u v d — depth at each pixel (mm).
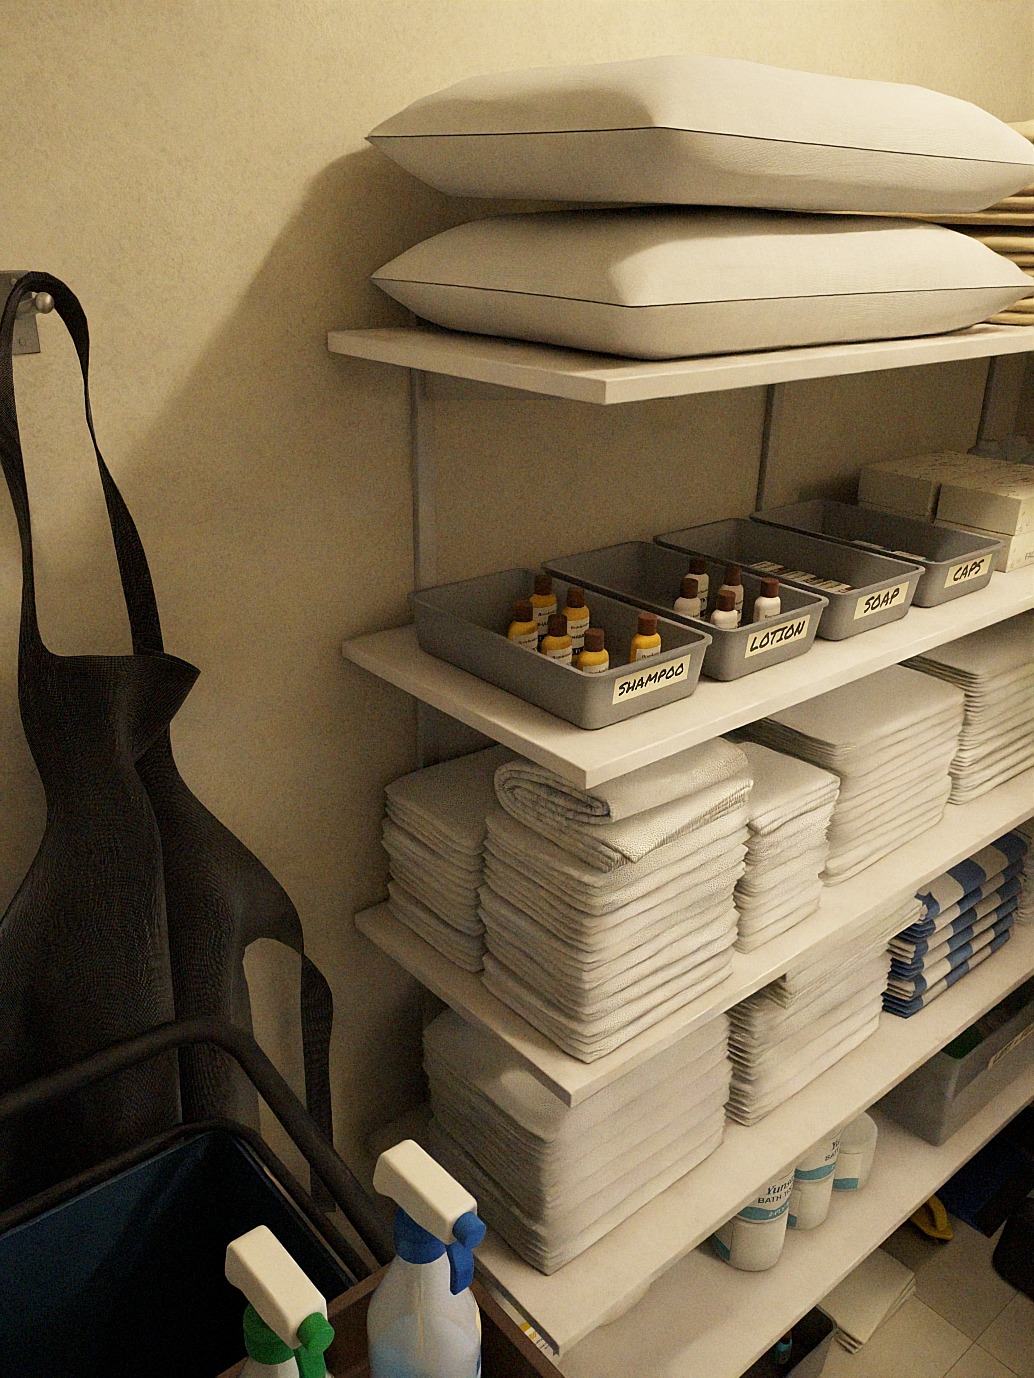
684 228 915
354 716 1277
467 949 1248
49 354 946
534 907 1122
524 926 1131
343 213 1078
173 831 1105
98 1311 1077
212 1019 1084
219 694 1154
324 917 1343
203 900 1135
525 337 996
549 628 1064
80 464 991
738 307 922
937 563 1315
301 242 1060
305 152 1035
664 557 1349
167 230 977
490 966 1207
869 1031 1665
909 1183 1876
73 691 979
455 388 1145
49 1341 1050
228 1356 1215
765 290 939
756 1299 1671
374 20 1039
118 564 1001
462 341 1032
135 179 947
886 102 984
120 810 1017
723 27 1314
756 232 954
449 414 1232
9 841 1057
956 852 1508
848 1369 1943
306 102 1021
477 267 995
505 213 1198
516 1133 1260
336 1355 860
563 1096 1096
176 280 995
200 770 1168
